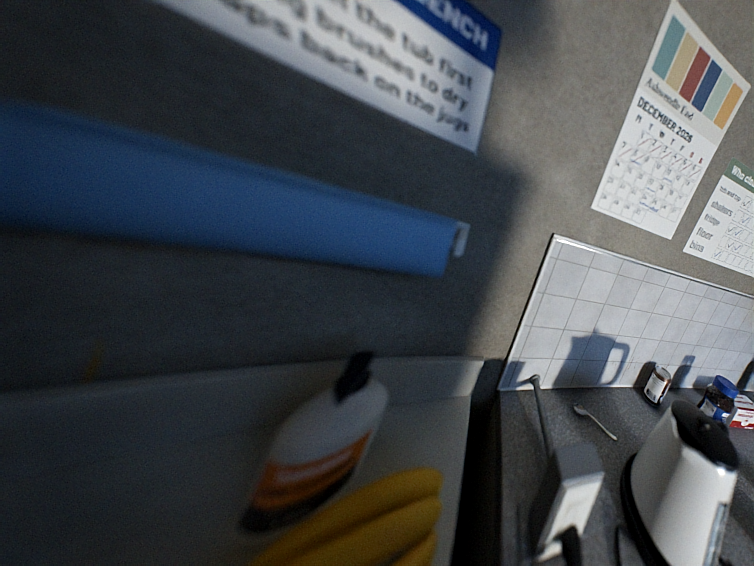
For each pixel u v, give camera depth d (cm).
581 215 56.9
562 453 42.7
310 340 45.8
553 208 53.6
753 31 57.9
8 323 37.1
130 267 37.5
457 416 54.7
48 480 40.5
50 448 40.2
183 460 42.4
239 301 41.2
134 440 42.1
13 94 32.4
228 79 34.4
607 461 58.3
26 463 40.1
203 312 40.6
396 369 50.9
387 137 39.8
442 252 36.2
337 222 31.3
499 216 49.8
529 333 61.7
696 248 75.9
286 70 35.3
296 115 36.5
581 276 61.9
